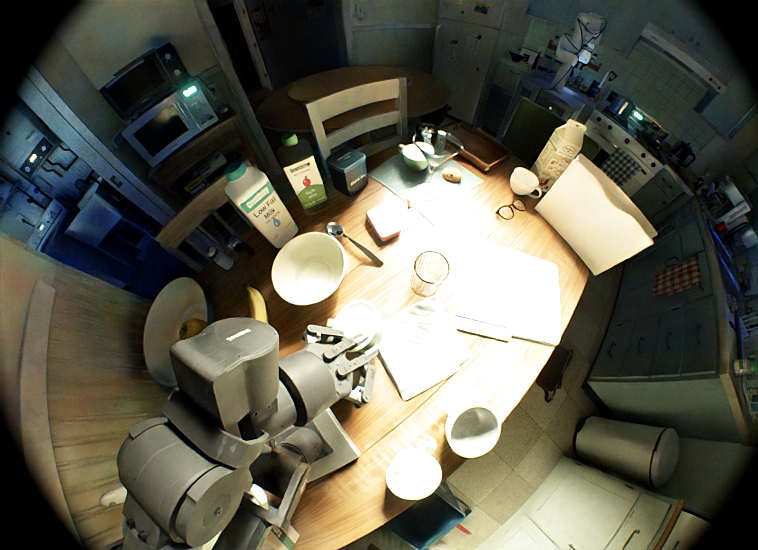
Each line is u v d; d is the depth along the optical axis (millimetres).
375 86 548
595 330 1062
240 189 307
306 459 220
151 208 712
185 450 62
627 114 818
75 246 613
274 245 468
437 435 315
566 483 540
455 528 609
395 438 315
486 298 423
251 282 448
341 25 943
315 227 511
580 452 680
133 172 534
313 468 270
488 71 1330
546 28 919
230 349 101
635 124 875
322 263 462
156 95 441
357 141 1296
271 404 126
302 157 1803
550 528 376
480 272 451
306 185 433
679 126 545
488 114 1777
